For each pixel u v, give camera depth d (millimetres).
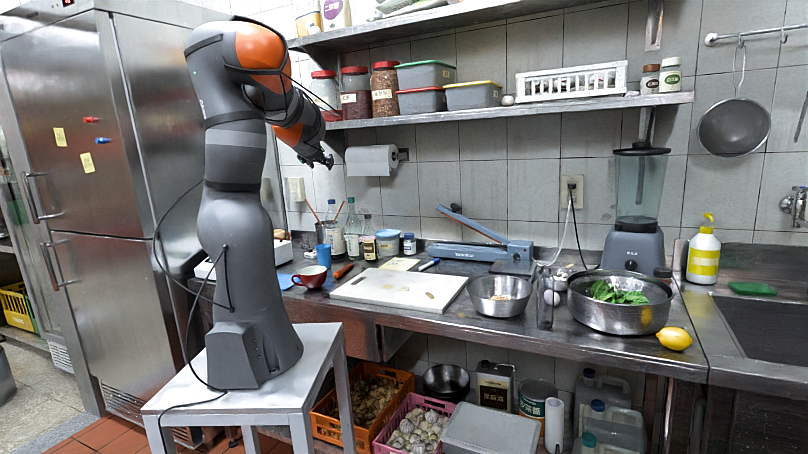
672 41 1287
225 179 945
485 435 1447
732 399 896
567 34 1412
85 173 1624
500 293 1305
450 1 1374
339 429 1607
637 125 1384
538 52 1467
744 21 1200
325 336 1168
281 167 2153
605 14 1349
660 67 1317
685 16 1258
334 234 1791
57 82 1557
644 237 1261
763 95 1220
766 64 1201
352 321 1332
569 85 1221
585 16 1376
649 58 1324
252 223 911
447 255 1713
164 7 1567
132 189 1504
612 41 1358
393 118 1503
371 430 1515
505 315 1152
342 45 1745
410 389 1868
